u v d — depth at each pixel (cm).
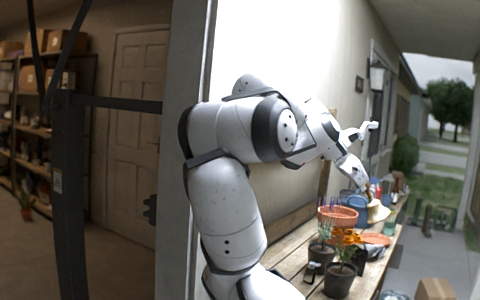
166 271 119.4
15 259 252.1
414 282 278.5
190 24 108.4
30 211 342.2
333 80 214.9
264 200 154.9
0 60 422.5
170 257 117.8
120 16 337.1
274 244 157.0
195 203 56.6
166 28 301.6
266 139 54.5
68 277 165.1
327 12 193.9
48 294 215.2
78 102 151.1
